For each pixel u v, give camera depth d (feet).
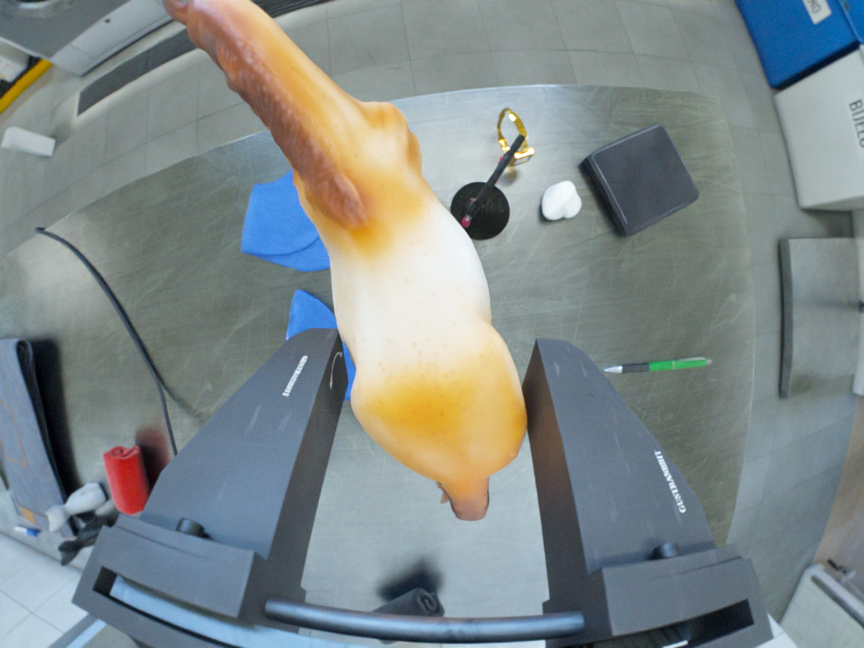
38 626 0.933
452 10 3.466
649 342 1.115
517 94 1.041
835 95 2.167
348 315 0.336
